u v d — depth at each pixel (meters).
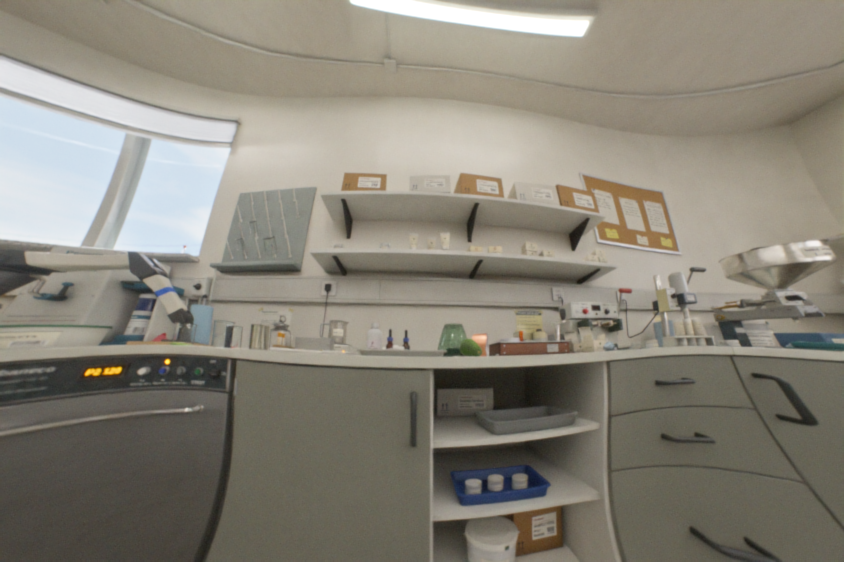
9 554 0.620
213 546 0.558
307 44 1.491
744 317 1.286
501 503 0.708
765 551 0.655
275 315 1.417
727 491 0.699
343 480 0.622
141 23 1.549
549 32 1.386
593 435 0.777
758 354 0.806
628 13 1.415
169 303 0.972
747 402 0.771
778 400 0.782
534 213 1.490
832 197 1.989
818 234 1.930
